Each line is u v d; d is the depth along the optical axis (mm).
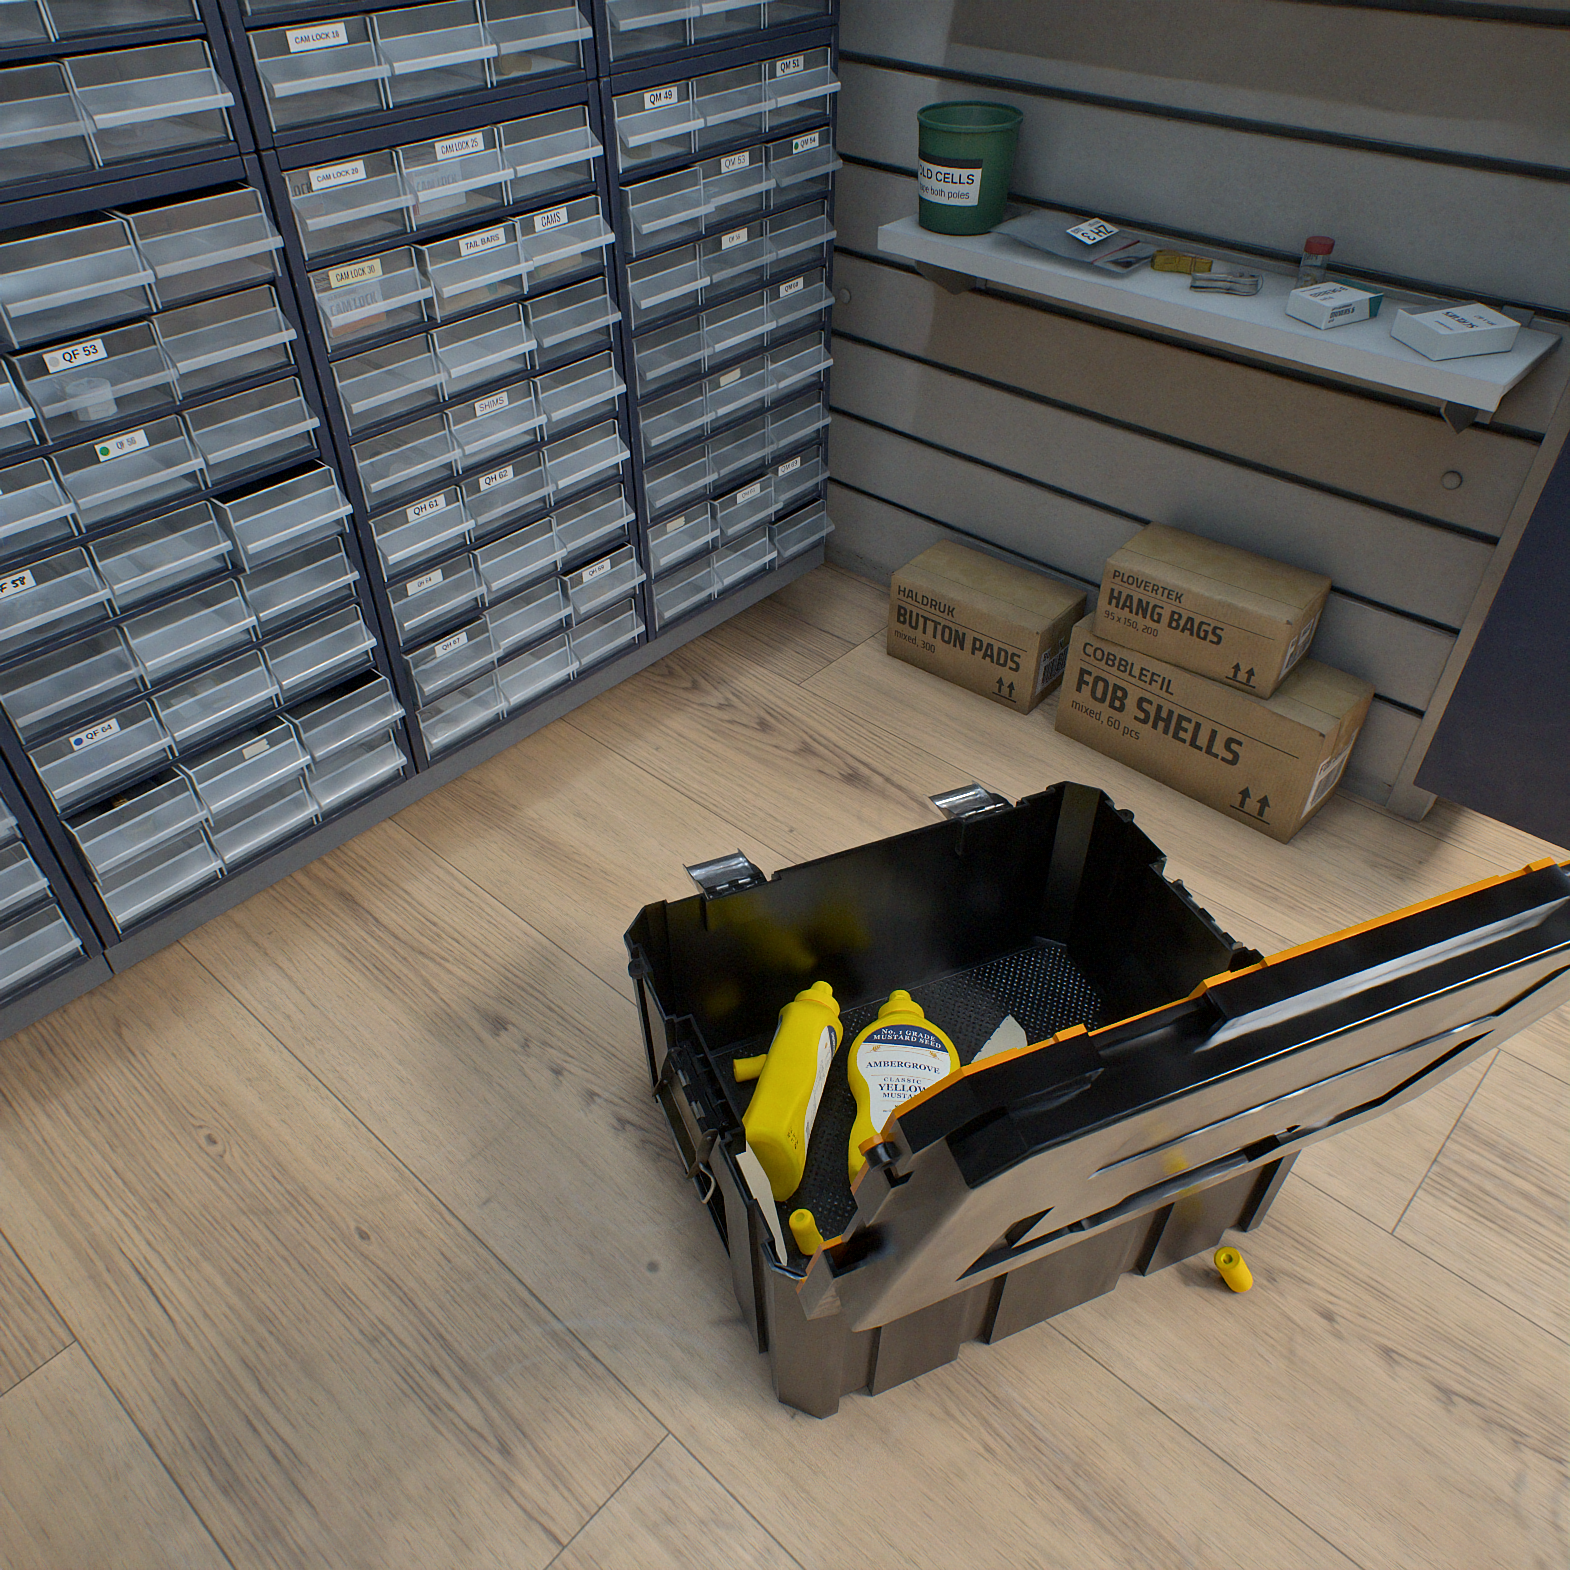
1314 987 493
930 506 1614
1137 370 1328
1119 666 1374
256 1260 983
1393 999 512
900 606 1553
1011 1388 905
